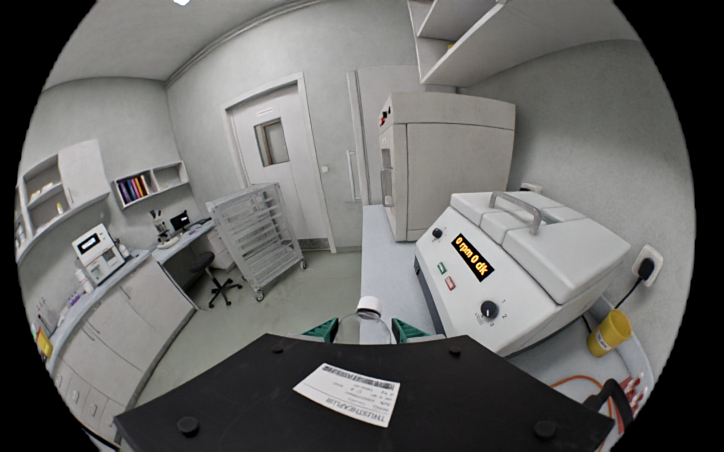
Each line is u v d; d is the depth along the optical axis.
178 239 1.267
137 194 0.836
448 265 0.262
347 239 1.923
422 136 0.384
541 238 0.135
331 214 1.771
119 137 0.552
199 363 0.719
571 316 0.103
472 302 0.182
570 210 0.175
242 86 1.104
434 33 0.419
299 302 1.364
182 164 1.394
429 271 0.300
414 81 0.642
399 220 0.516
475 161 0.399
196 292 1.461
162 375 0.491
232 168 1.542
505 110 0.308
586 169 0.162
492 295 0.161
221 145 1.405
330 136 1.373
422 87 0.653
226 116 1.246
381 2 0.683
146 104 0.754
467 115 0.339
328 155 1.462
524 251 0.137
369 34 0.878
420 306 0.326
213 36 0.714
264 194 1.675
